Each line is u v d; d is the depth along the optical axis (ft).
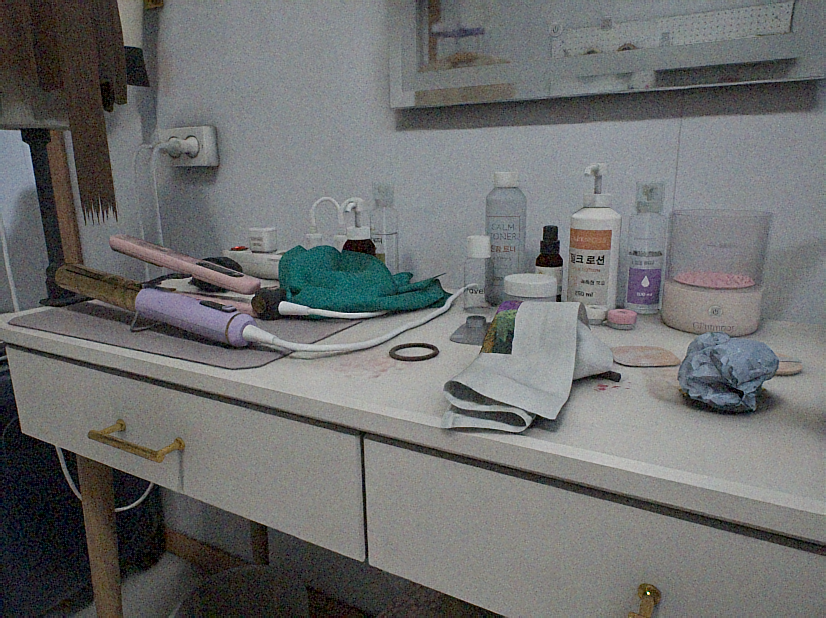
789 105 2.062
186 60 3.436
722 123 2.174
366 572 3.622
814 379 1.516
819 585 1.012
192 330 1.877
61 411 2.169
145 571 4.430
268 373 1.635
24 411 2.313
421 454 1.380
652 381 1.523
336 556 3.725
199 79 3.418
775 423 1.270
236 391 1.633
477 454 1.282
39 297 8.044
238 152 3.391
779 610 1.054
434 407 1.387
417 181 2.856
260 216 3.415
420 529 1.431
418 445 1.396
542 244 2.319
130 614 4.006
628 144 2.349
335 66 2.944
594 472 1.155
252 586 3.256
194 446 1.812
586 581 1.236
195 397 1.756
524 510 1.273
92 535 2.532
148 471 1.969
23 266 7.821
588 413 1.338
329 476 1.547
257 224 3.440
